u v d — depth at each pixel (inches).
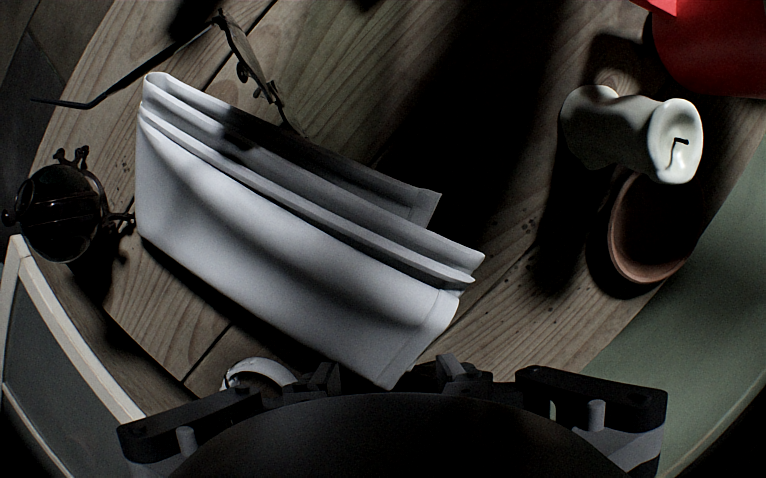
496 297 12.58
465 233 12.26
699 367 9.80
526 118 11.76
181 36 11.35
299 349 12.87
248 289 10.45
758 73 6.81
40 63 43.85
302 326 10.32
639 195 11.88
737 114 11.69
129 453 2.60
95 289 12.67
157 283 12.56
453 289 9.85
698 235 11.36
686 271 13.42
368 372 10.30
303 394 4.08
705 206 12.20
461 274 9.45
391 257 9.87
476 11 11.31
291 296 10.15
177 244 10.74
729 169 12.00
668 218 12.00
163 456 2.83
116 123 11.73
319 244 9.10
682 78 10.40
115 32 11.26
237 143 9.15
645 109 7.97
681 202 11.92
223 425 3.81
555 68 11.54
